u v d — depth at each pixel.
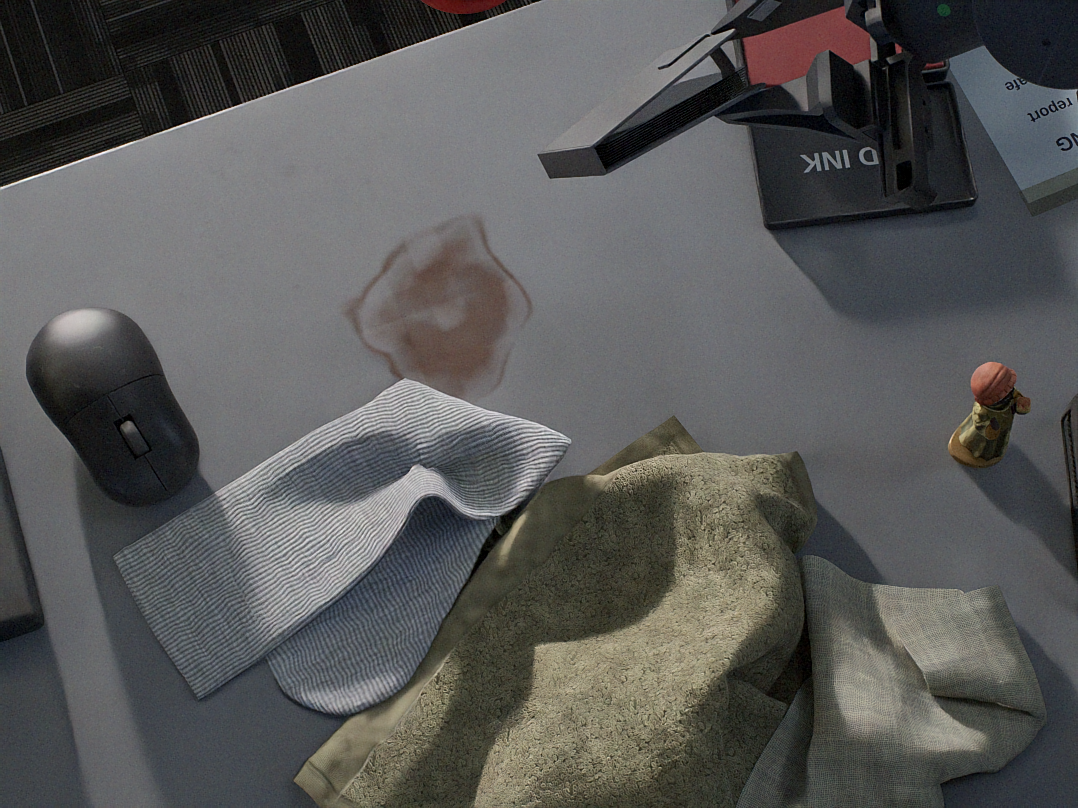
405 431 0.883
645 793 0.787
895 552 0.880
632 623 0.849
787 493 0.878
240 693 0.865
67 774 0.854
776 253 0.937
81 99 2.068
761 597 0.825
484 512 0.869
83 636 0.877
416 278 0.937
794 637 0.833
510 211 0.949
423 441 0.879
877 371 0.913
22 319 0.935
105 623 0.879
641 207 0.948
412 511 0.858
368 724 0.850
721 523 0.851
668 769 0.786
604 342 0.922
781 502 0.862
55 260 0.947
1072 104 0.962
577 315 0.928
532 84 0.975
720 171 0.954
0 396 0.921
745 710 0.822
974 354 0.915
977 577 0.875
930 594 0.870
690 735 0.787
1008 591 0.872
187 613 0.875
